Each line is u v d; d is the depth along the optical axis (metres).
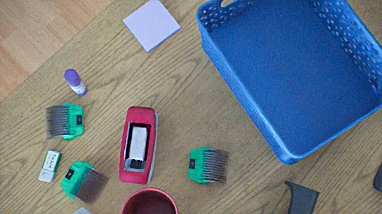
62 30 1.834
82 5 1.851
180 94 1.007
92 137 0.995
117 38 1.034
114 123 0.999
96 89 1.014
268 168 0.974
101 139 0.993
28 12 1.851
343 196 0.960
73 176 0.973
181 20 1.038
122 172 0.940
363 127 0.985
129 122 0.991
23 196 0.975
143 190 0.877
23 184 0.980
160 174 0.977
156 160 0.982
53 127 0.997
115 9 1.047
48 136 0.997
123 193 0.971
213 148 0.984
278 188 0.966
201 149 0.974
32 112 1.008
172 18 1.031
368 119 0.987
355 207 0.955
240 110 0.998
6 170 0.986
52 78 1.021
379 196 0.958
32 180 0.981
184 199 0.966
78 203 0.970
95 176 0.979
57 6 1.853
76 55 1.029
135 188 0.973
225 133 0.989
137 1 1.049
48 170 0.972
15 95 1.016
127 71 1.020
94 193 0.973
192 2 1.045
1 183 0.981
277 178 0.969
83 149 0.990
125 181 0.945
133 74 1.018
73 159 0.987
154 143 0.959
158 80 1.014
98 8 1.847
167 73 1.017
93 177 0.979
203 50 1.024
